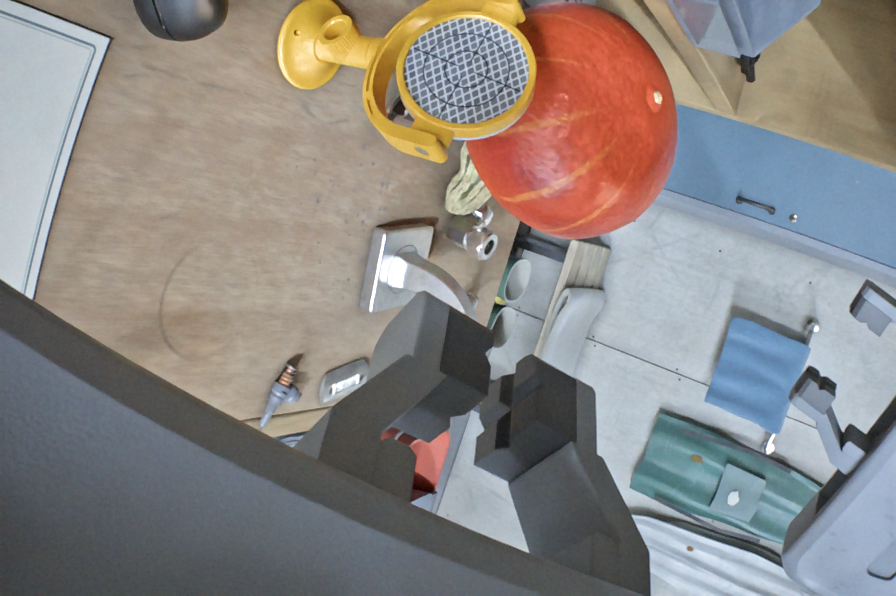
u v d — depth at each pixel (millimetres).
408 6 457
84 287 320
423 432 125
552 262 2471
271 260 431
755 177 1722
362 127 462
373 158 482
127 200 327
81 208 305
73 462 61
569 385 132
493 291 701
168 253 361
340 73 427
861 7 526
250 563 67
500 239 678
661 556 2141
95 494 61
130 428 68
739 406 2044
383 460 95
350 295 511
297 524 73
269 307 443
